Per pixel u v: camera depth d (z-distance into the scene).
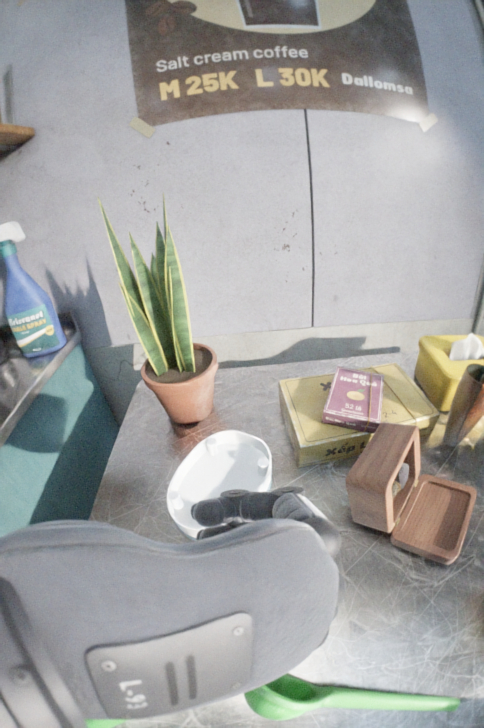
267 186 0.436
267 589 0.056
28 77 0.275
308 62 0.299
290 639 0.054
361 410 0.294
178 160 0.410
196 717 0.097
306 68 0.307
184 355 0.352
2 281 0.519
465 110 0.298
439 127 0.335
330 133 0.376
